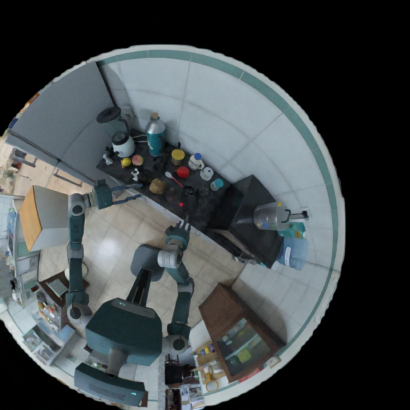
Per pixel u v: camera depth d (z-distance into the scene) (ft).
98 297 5.413
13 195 2.521
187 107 1.138
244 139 1.129
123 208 5.182
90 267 5.325
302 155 0.454
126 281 5.344
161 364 4.381
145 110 1.543
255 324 1.931
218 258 5.278
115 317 1.104
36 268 5.069
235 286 5.050
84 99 0.792
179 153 2.045
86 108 1.016
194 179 2.408
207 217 2.446
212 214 2.442
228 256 5.274
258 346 1.474
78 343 4.745
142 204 5.172
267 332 1.418
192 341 4.510
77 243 1.456
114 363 0.525
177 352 0.863
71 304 0.999
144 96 1.144
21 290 3.171
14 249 2.657
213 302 4.575
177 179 2.410
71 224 1.187
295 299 1.485
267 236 1.509
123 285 5.357
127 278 5.336
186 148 2.282
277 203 0.967
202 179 2.407
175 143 2.305
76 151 1.656
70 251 1.446
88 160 2.166
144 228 5.221
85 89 0.585
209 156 2.095
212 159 2.127
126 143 1.938
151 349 0.771
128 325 1.049
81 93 0.614
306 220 1.044
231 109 0.777
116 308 1.275
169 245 1.410
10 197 2.268
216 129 1.306
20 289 3.105
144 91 1.012
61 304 2.921
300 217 1.254
